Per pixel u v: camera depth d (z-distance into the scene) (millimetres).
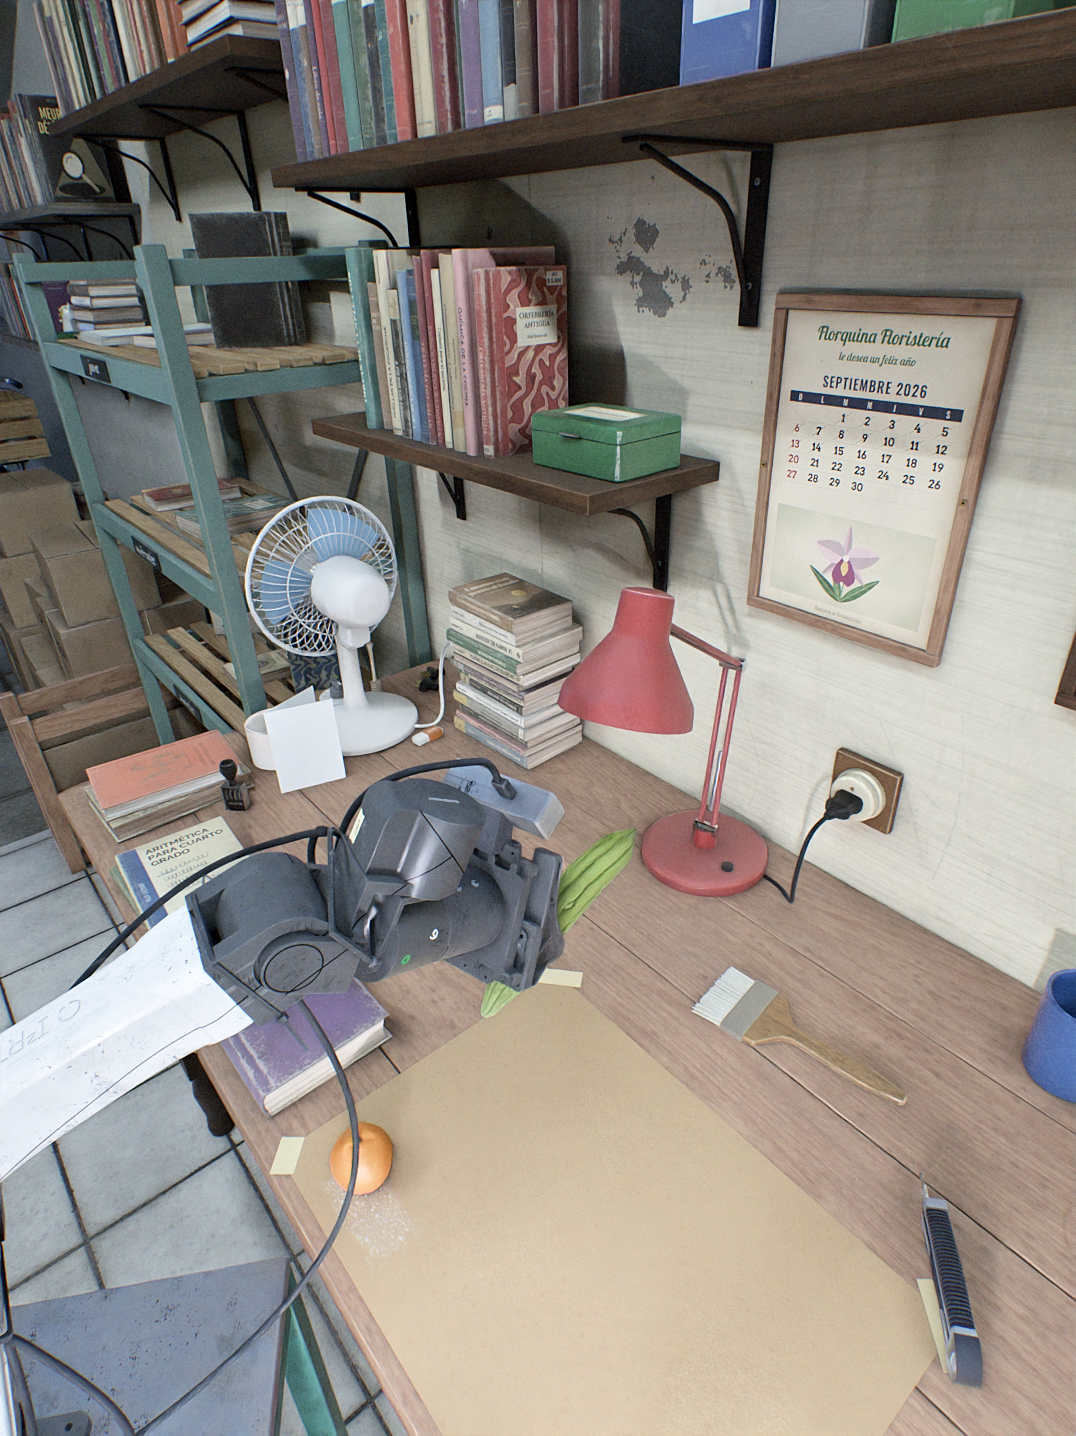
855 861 1101
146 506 2038
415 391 1171
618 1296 687
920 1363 642
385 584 1327
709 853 1148
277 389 1440
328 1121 833
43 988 2078
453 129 924
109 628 2620
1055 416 748
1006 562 824
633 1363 646
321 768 1352
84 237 2701
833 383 888
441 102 915
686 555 1148
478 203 1231
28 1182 1641
